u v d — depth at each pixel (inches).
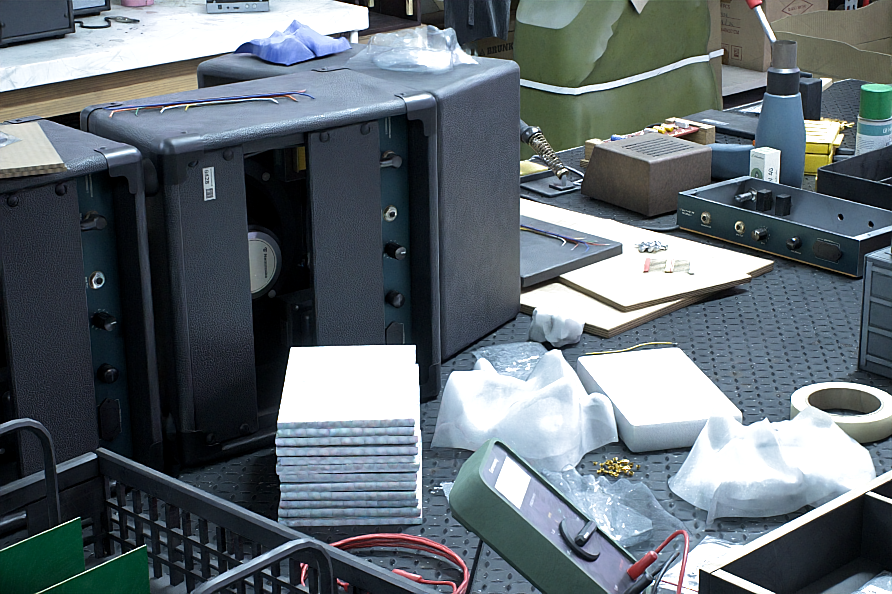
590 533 58.50
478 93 80.79
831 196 102.28
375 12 194.40
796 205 101.24
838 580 62.03
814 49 166.07
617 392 75.72
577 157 115.44
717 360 82.15
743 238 97.13
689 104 224.99
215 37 165.48
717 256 94.70
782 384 79.37
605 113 213.08
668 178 102.48
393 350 72.06
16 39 160.18
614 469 71.26
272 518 67.81
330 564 50.82
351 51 86.12
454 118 79.34
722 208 97.80
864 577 62.20
